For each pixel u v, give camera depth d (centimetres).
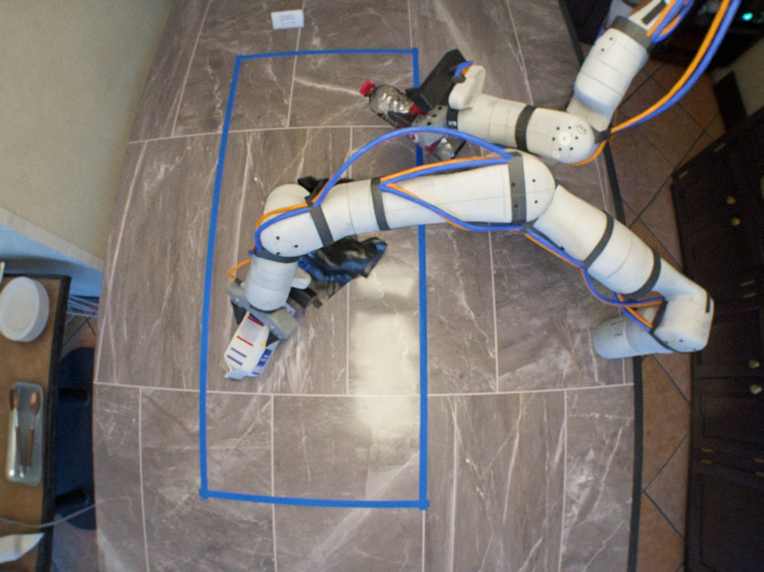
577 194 97.6
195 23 109.1
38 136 74.7
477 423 86.5
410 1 110.5
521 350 89.7
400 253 93.9
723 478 126.9
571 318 91.2
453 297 92.0
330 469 84.3
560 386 88.1
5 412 87.0
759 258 118.7
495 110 57.2
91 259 101.4
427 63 105.1
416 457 85.0
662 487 151.3
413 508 82.7
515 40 107.9
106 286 91.8
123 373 87.7
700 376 148.6
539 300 92.0
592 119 53.3
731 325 132.2
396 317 91.0
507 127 56.7
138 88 113.6
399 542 81.1
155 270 92.7
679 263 172.5
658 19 38.8
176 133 100.3
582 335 90.4
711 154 141.7
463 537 81.3
